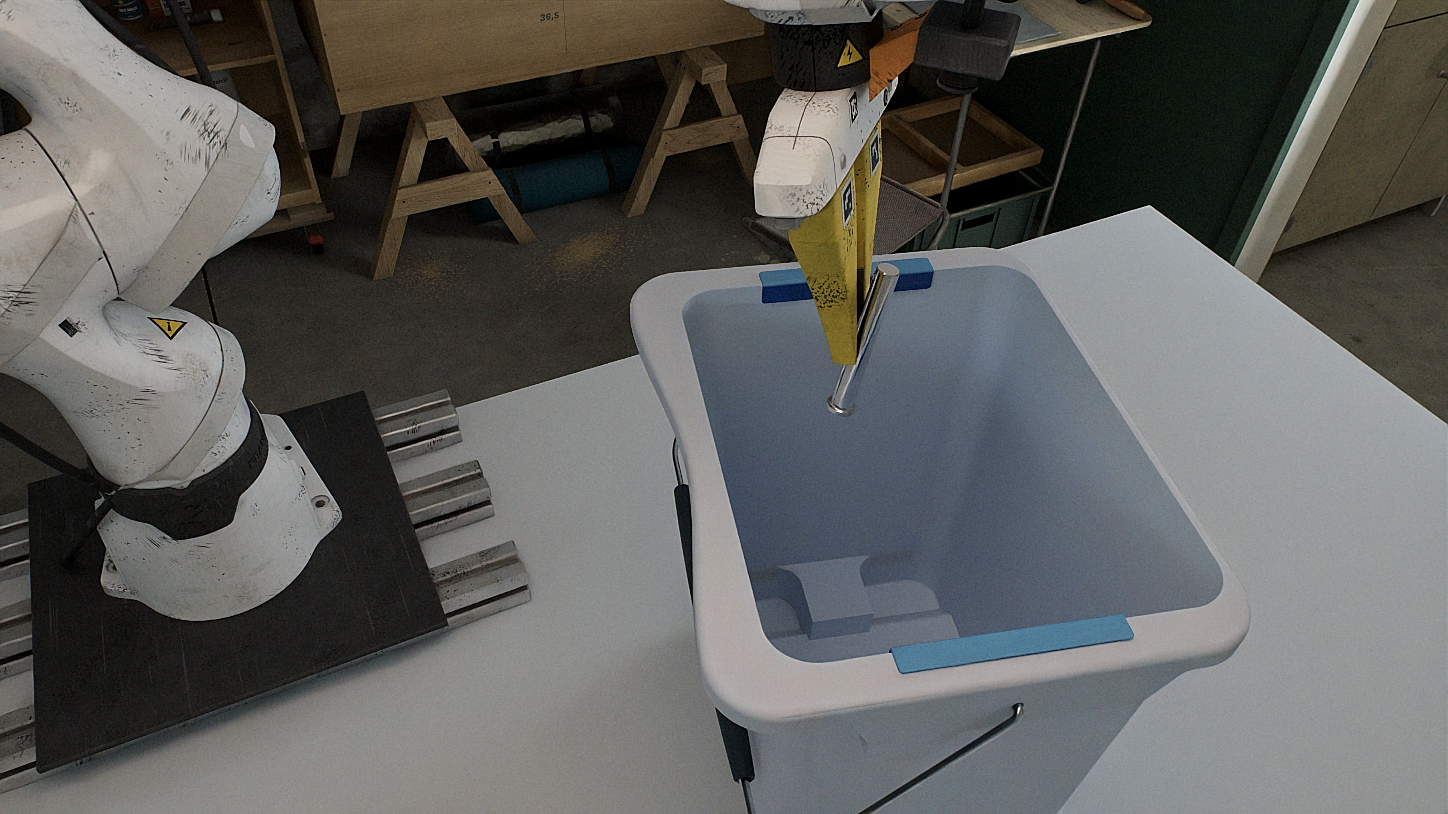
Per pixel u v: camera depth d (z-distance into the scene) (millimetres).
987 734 502
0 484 2140
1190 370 1153
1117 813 787
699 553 528
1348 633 911
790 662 484
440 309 2590
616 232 2851
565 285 2676
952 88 432
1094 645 497
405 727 817
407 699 834
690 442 583
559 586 917
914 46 422
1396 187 2803
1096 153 2716
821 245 456
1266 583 947
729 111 2826
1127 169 2637
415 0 2299
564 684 849
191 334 723
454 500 933
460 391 2384
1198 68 2361
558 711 831
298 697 832
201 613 821
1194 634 503
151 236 631
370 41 2312
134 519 759
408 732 814
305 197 2640
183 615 823
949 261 713
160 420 704
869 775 588
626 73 3404
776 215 415
